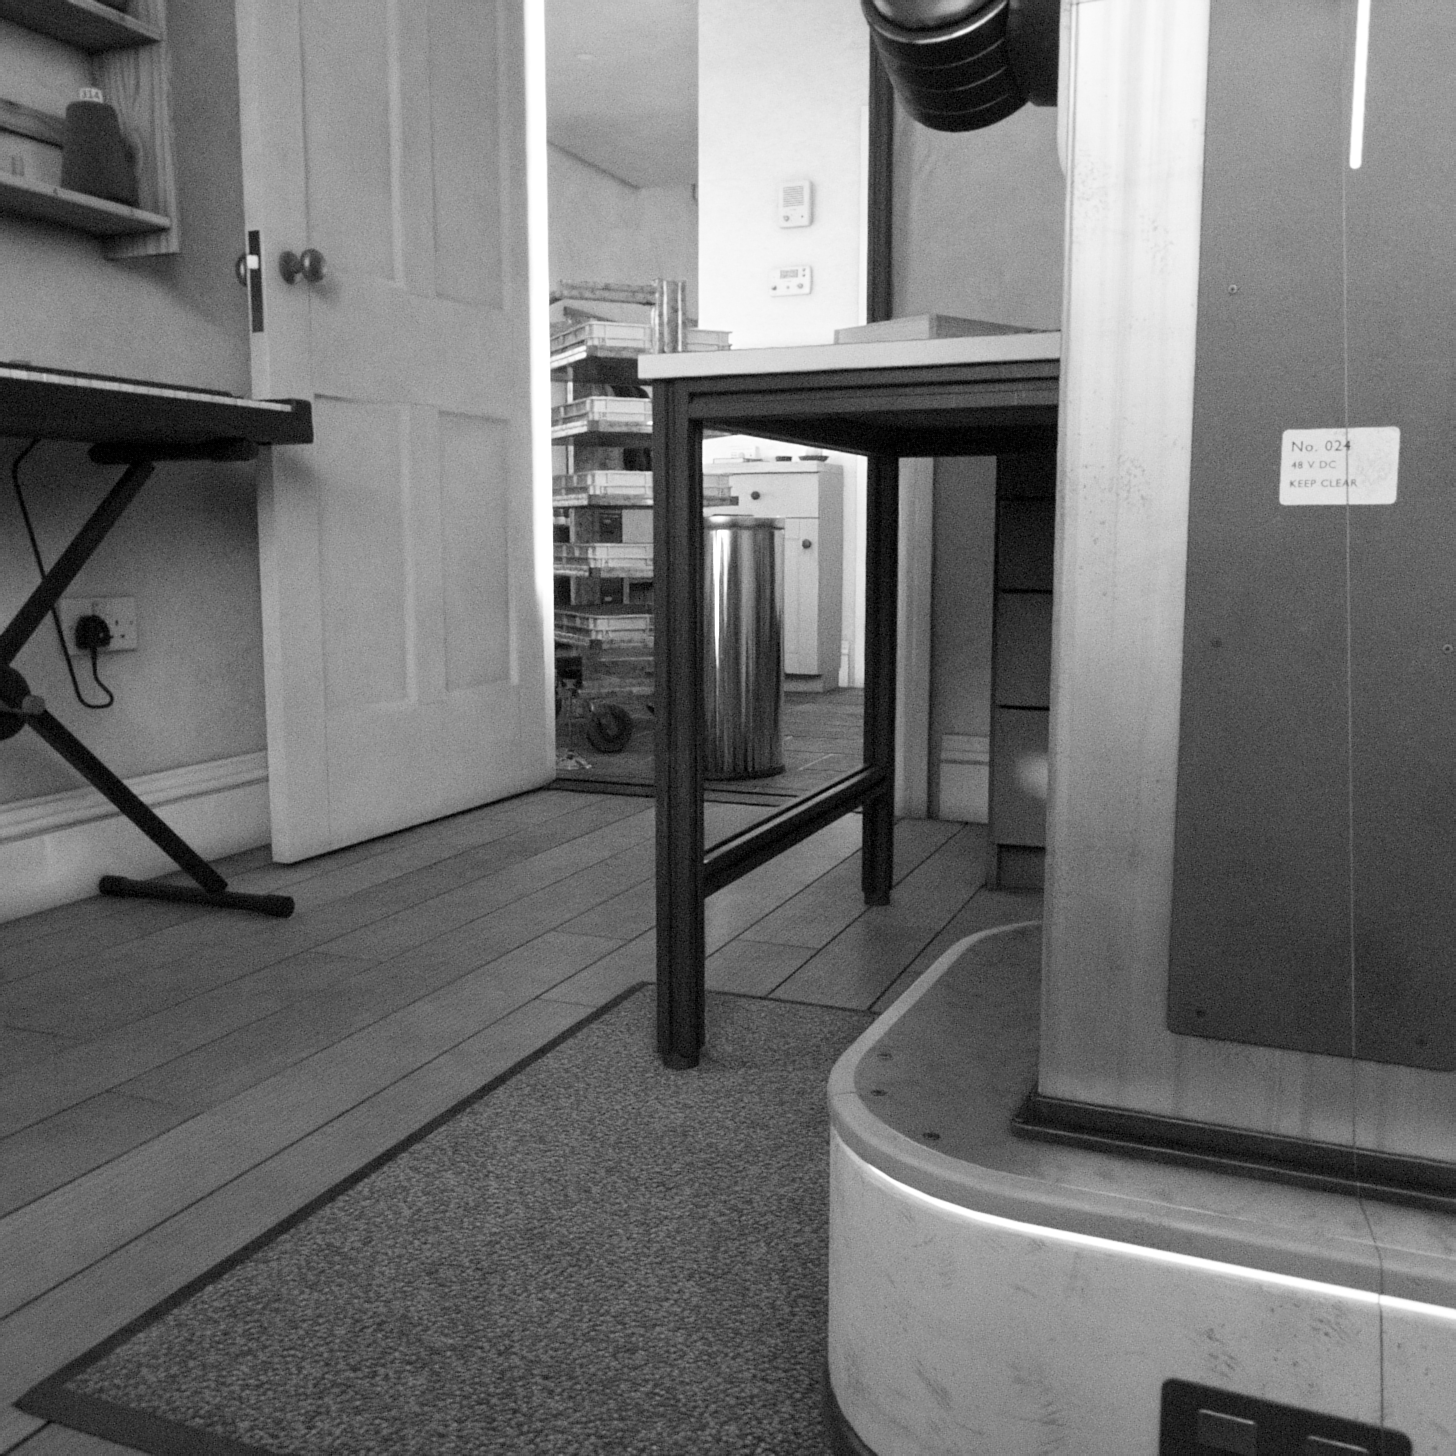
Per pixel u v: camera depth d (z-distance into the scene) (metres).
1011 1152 0.676
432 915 2.093
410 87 2.572
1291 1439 0.600
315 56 2.358
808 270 5.115
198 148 2.362
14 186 1.871
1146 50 0.619
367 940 1.964
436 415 2.696
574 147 7.417
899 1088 0.754
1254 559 0.624
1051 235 1.987
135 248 2.160
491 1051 1.540
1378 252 0.589
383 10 2.511
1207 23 0.608
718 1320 1.002
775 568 3.251
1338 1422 0.591
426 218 2.635
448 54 2.691
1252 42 0.600
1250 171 0.606
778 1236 1.122
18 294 2.048
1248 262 0.610
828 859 2.454
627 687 3.663
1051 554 2.124
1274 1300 0.597
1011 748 2.183
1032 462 2.118
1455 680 0.596
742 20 5.120
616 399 3.561
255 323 2.279
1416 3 0.573
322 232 2.396
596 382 4.122
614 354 3.534
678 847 1.441
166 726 2.358
